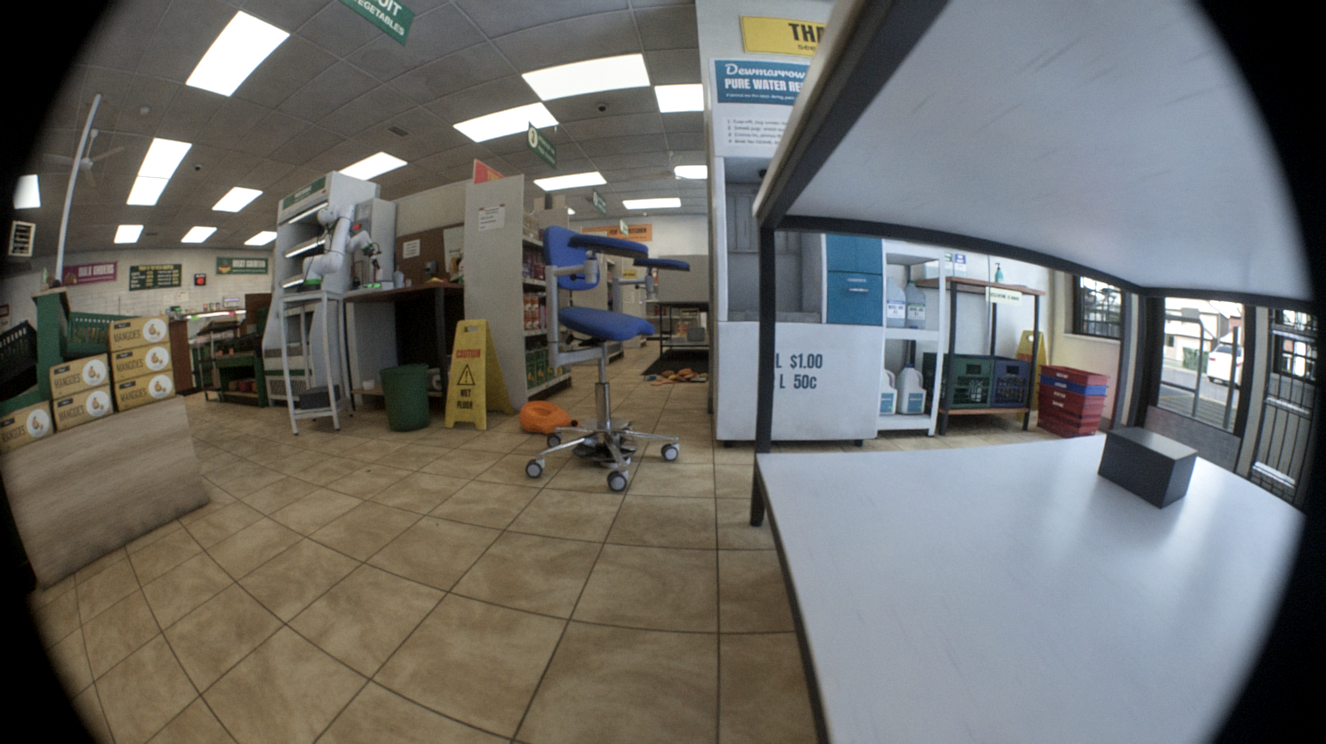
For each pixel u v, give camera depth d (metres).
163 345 0.615
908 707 0.236
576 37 2.321
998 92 0.214
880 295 1.477
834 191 0.670
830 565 0.507
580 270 1.171
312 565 0.690
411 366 2.126
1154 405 0.940
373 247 2.366
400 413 1.893
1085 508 0.450
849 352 1.541
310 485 1.134
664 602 0.747
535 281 2.611
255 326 2.965
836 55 0.252
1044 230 0.572
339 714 0.327
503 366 2.381
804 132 0.416
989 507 0.575
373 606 0.619
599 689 0.512
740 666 0.556
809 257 1.672
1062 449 0.766
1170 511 0.270
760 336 0.957
